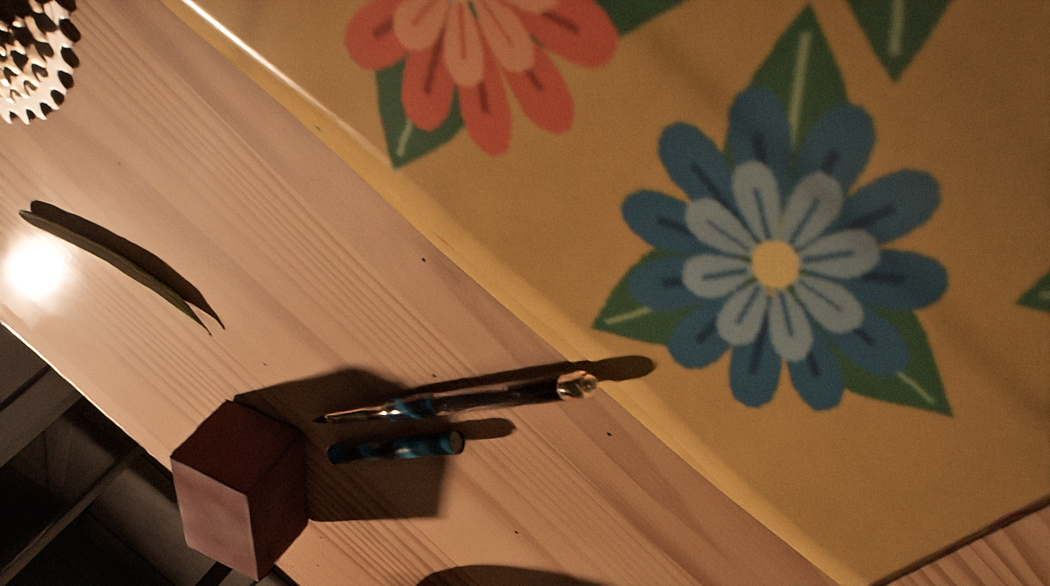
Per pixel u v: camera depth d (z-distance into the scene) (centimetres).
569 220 37.8
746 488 42.5
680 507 45.6
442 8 34.5
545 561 53.0
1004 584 40.0
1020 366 33.3
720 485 43.4
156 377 58.6
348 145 40.3
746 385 39.0
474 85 35.9
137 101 44.6
